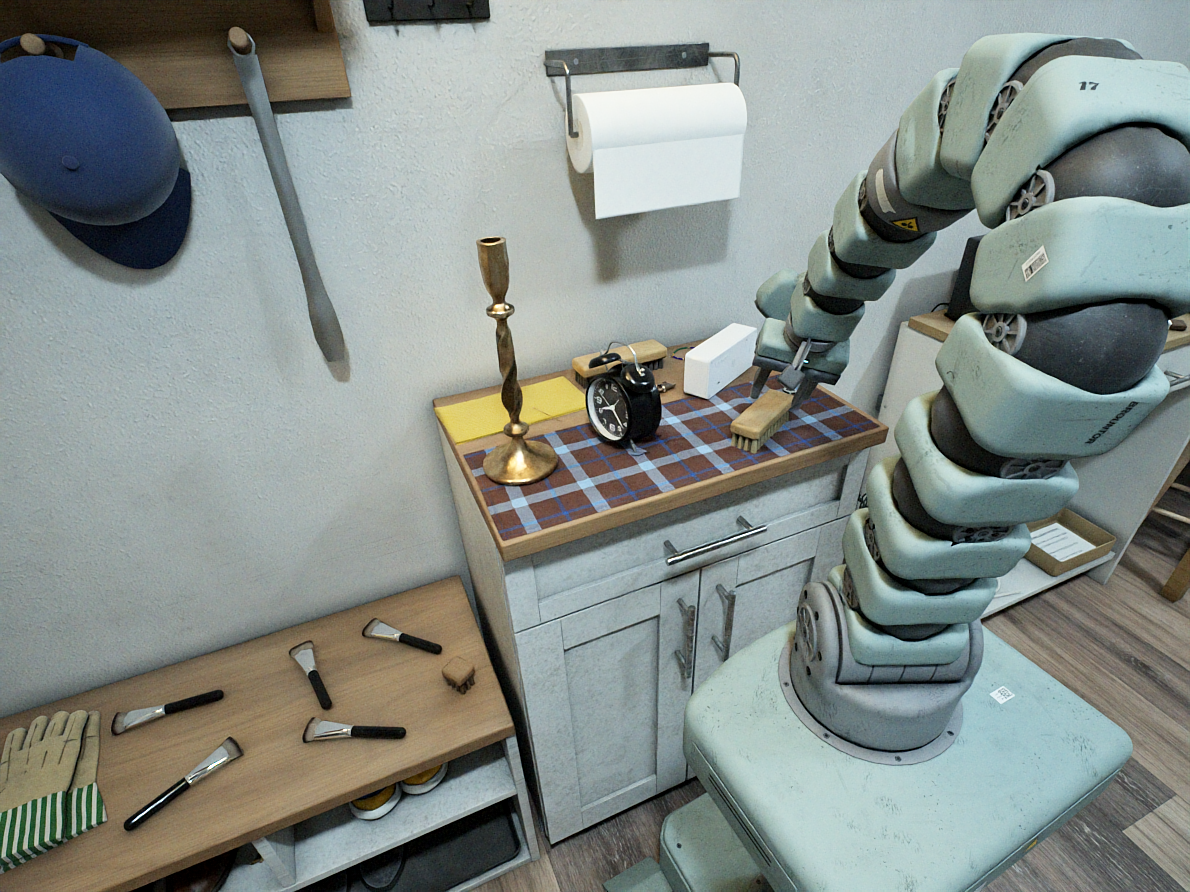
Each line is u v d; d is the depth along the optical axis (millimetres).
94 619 1059
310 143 846
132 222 794
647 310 1192
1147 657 1676
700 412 1031
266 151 797
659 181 933
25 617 1011
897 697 596
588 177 1020
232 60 758
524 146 957
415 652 1160
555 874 1292
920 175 481
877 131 1198
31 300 810
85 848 894
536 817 1387
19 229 771
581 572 910
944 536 472
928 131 469
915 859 543
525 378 1160
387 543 1220
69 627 1048
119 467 954
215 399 961
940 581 508
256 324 931
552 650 959
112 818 928
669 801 1406
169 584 1081
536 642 935
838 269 656
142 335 879
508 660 1059
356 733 1013
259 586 1154
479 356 1101
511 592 862
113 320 857
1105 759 613
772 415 934
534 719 1029
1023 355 364
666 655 1089
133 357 888
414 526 1225
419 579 1296
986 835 557
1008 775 600
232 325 919
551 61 884
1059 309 348
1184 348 1353
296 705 1075
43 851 890
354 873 1284
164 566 1062
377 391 1058
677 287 1193
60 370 861
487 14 847
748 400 1058
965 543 466
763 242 1220
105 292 837
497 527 808
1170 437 1629
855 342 1464
